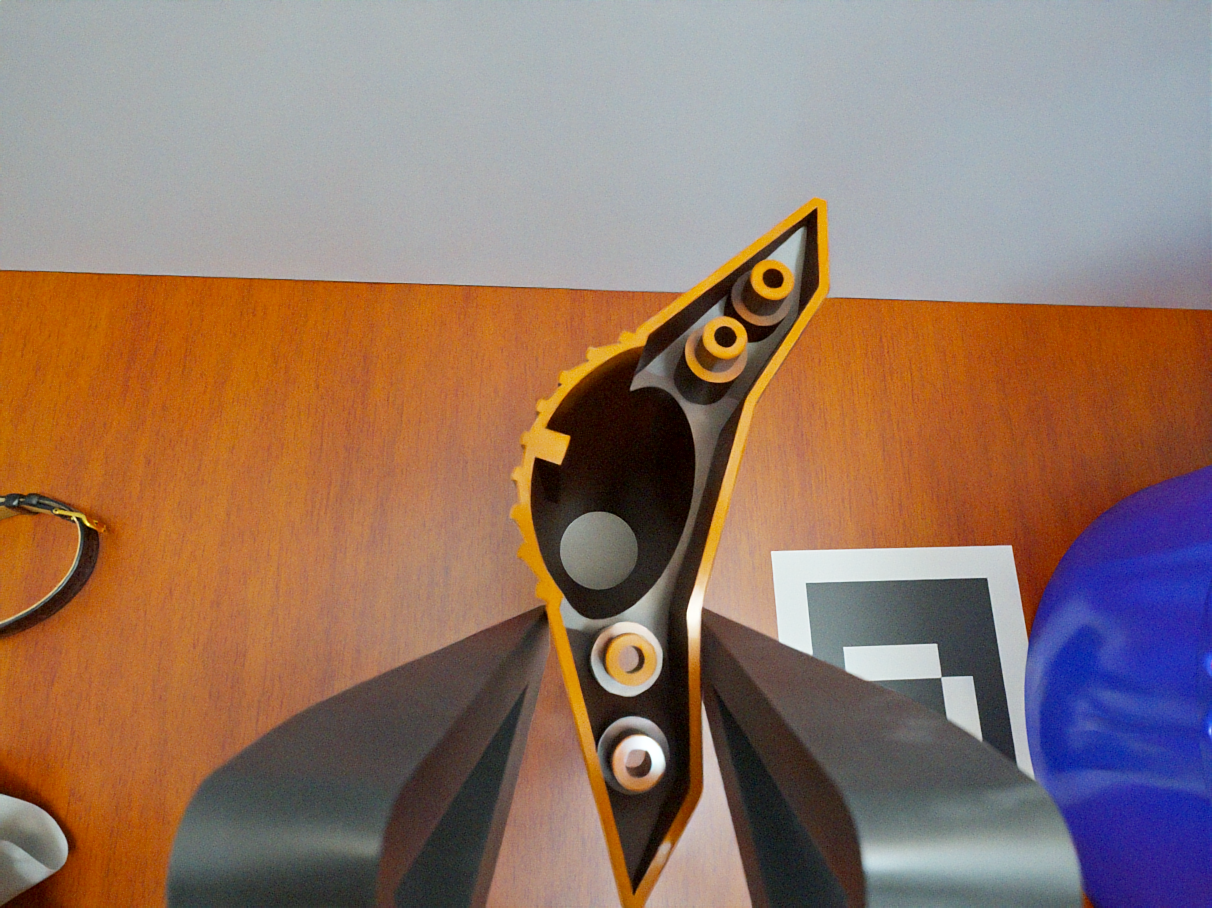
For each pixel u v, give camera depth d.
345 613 0.262
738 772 0.111
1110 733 0.226
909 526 0.288
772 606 0.275
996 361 0.309
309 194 0.237
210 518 0.267
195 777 0.245
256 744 0.077
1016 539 0.290
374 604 0.264
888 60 0.184
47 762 0.243
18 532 0.260
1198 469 0.277
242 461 0.273
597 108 0.200
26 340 0.278
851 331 0.307
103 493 0.266
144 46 0.178
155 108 0.199
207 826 0.066
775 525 0.283
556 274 0.290
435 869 0.099
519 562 0.272
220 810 0.067
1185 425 0.309
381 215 0.249
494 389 0.288
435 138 0.211
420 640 0.262
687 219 0.252
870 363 0.304
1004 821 0.065
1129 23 0.173
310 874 0.064
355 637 0.261
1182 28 0.174
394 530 0.271
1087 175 0.229
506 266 0.283
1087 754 0.237
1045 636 0.270
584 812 0.252
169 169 0.224
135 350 0.281
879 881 0.064
